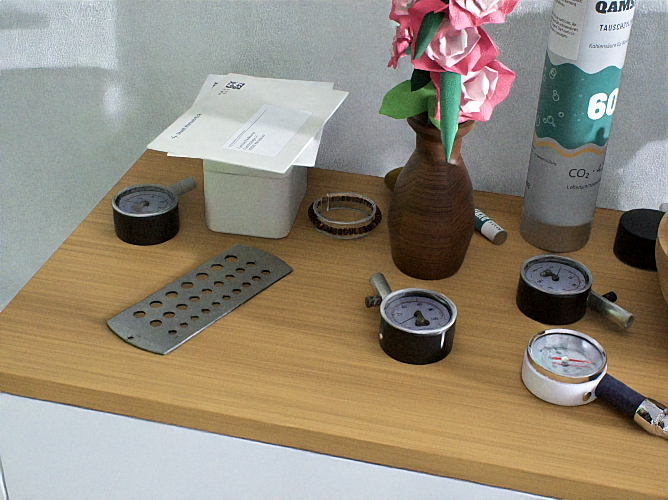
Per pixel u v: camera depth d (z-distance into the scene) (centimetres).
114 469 72.9
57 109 102.4
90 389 69.0
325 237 86.5
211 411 67.4
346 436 65.8
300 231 87.2
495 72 70.0
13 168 107.6
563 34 76.2
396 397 69.1
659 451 65.5
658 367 72.9
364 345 73.9
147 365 71.1
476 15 67.1
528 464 64.1
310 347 73.5
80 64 98.9
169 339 73.3
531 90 89.7
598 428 67.1
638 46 85.5
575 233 84.6
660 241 71.8
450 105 68.2
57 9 96.5
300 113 84.5
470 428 66.7
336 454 66.8
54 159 105.7
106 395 68.9
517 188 95.1
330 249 84.9
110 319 75.1
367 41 90.9
